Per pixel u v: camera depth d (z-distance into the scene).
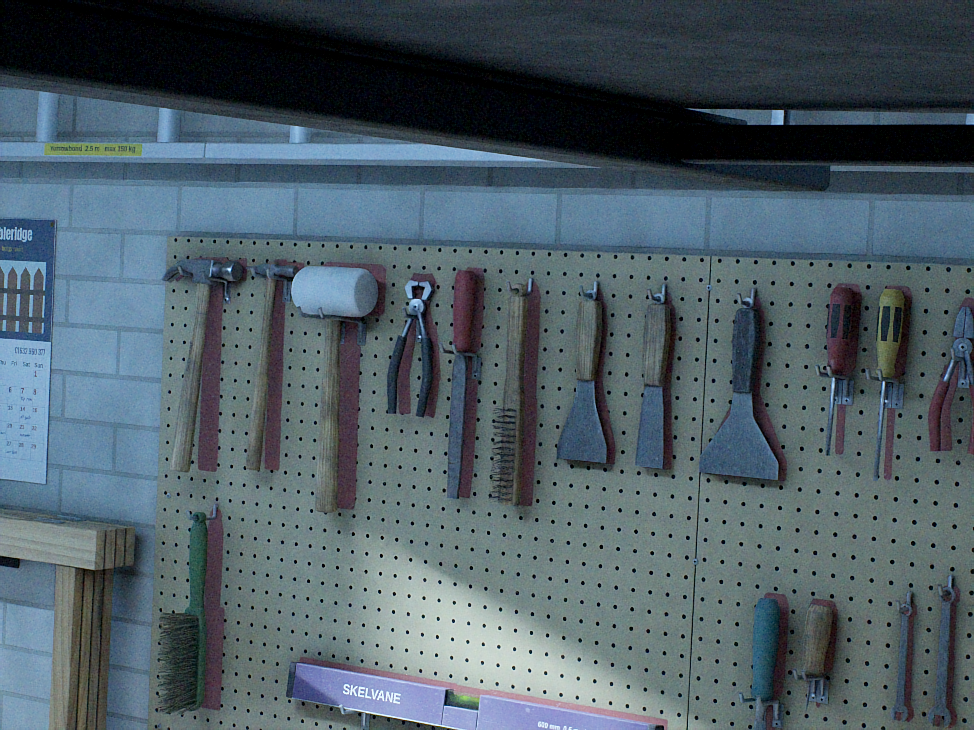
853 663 2.630
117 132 3.326
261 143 3.046
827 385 2.646
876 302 2.610
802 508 2.666
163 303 3.277
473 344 2.934
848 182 2.655
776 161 1.017
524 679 2.893
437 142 0.920
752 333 2.675
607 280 2.817
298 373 3.102
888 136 0.985
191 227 3.245
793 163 1.018
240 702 3.167
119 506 3.330
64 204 3.390
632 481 2.799
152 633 3.262
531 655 2.887
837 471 2.640
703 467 2.719
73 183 3.379
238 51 0.769
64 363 3.393
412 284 2.972
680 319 2.758
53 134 3.314
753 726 2.706
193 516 3.146
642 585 2.792
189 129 3.245
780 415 2.681
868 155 0.990
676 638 2.765
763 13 0.676
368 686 3.003
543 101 0.941
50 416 3.410
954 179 2.580
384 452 3.019
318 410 3.083
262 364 3.094
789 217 2.700
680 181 2.785
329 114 0.816
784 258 2.704
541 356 2.874
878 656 2.612
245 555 3.160
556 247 2.889
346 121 0.828
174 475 3.235
